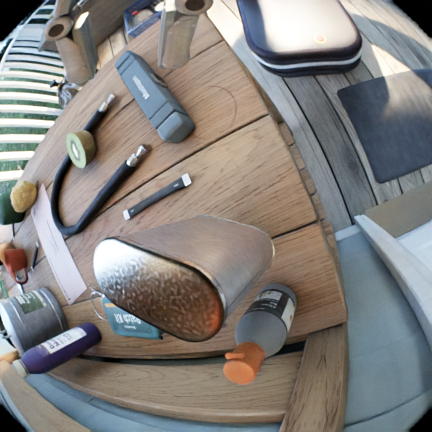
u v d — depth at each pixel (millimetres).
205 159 272
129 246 133
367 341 254
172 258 124
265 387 210
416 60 639
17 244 544
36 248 464
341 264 603
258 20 722
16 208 397
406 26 549
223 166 265
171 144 287
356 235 800
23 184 395
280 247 253
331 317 239
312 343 232
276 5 674
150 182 306
